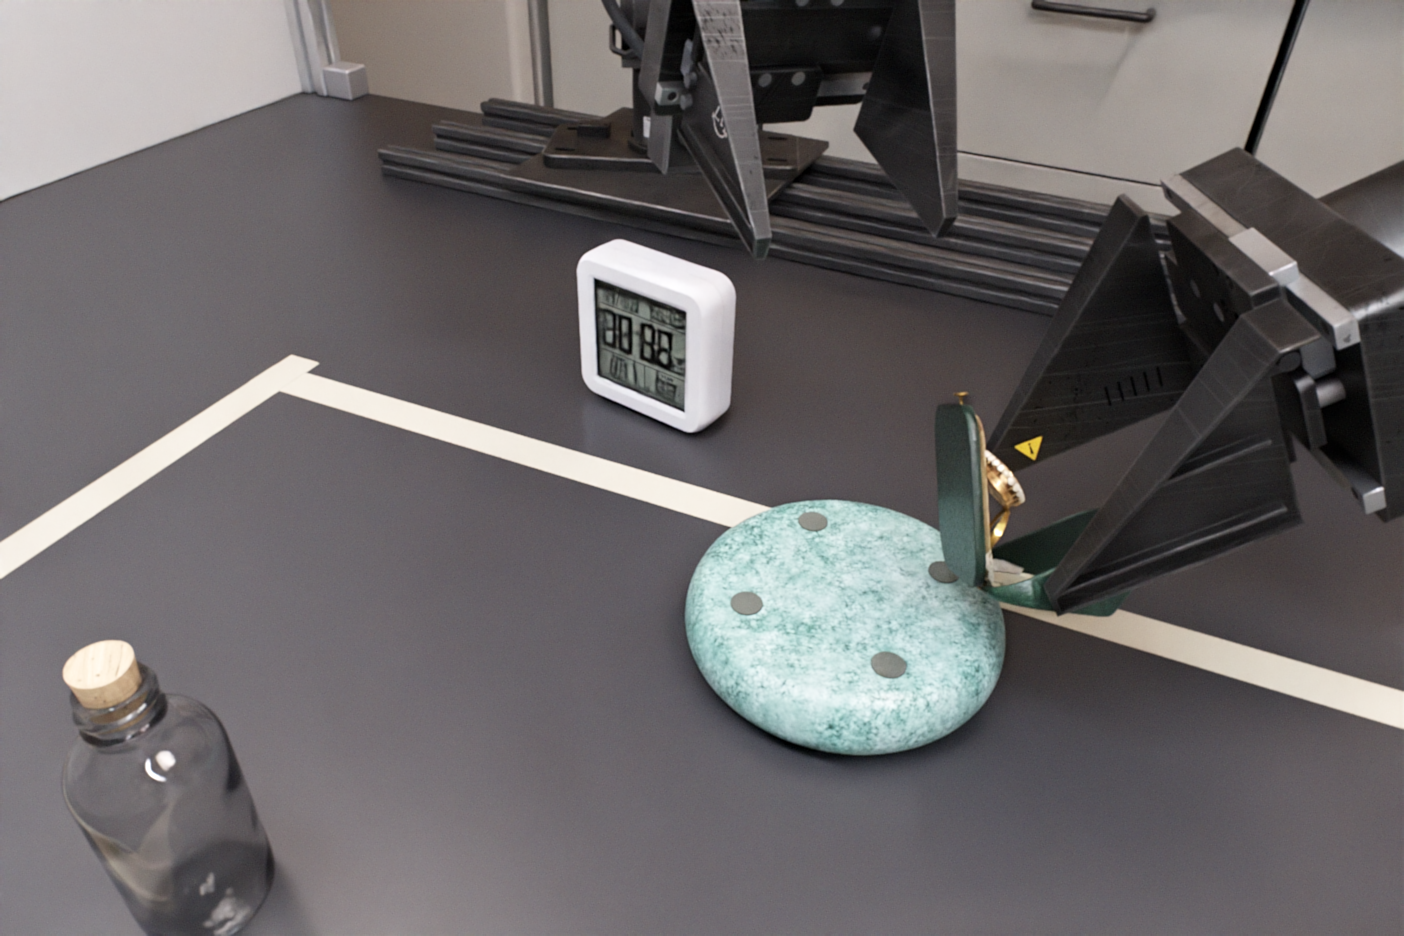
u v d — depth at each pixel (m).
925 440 0.499
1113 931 0.294
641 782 0.332
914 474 0.476
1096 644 0.389
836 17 0.381
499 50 1.486
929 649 0.343
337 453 0.478
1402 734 0.356
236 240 0.672
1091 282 0.314
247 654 0.373
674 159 0.473
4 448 0.474
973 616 0.357
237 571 0.410
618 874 0.305
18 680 0.360
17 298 0.597
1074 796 0.332
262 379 0.529
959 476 0.318
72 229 0.680
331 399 0.516
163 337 0.564
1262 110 1.221
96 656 0.239
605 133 0.747
